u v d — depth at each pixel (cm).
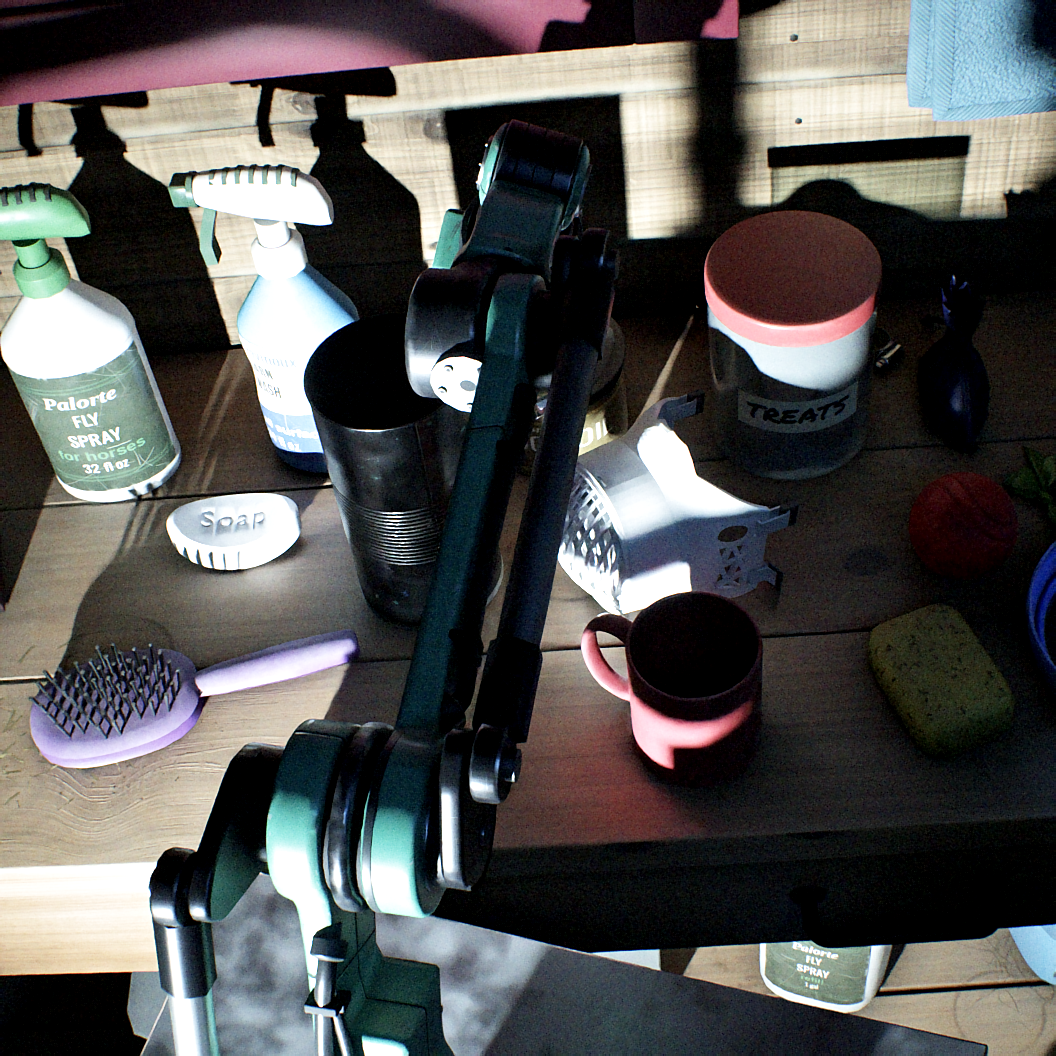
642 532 106.1
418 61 88.4
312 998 57.7
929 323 127.1
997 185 122.9
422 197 124.4
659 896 111.7
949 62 102.1
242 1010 94.5
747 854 104.2
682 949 162.6
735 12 85.9
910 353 127.1
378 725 56.9
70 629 118.5
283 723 111.5
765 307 109.9
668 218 125.8
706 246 127.9
